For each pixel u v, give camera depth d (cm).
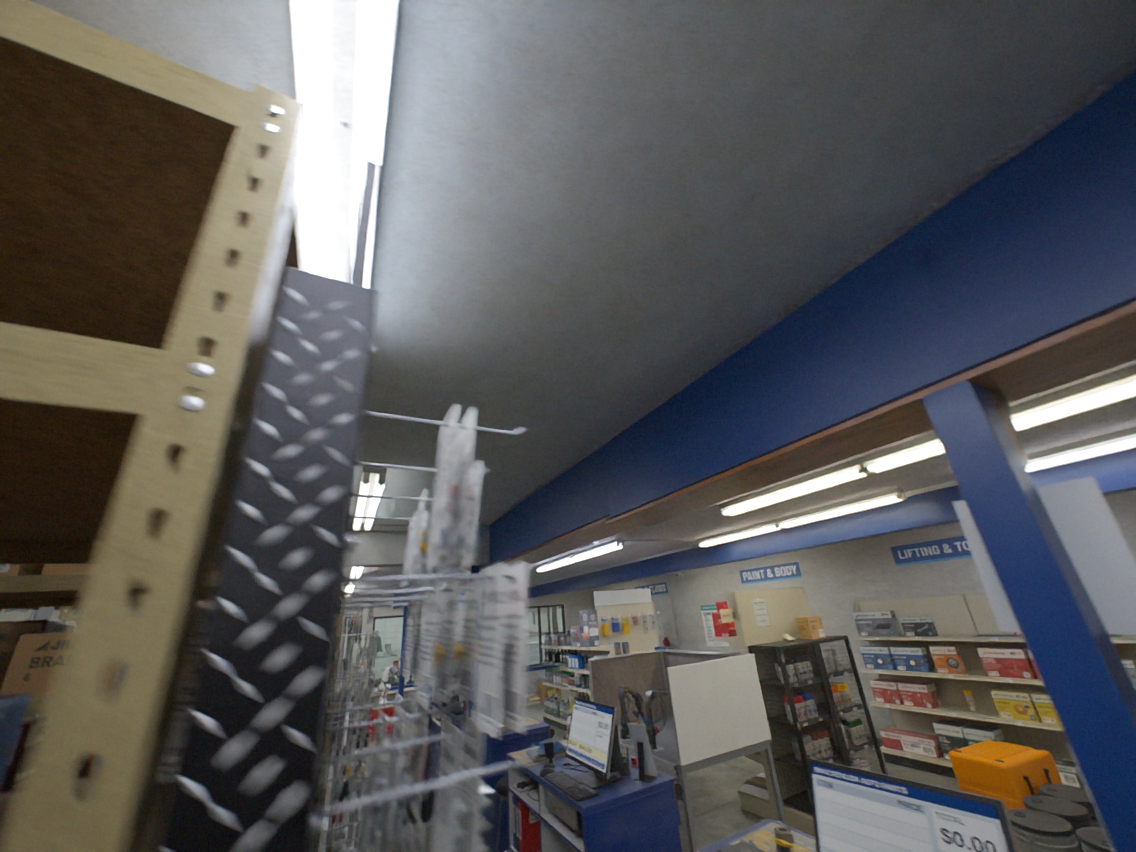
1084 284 75.4
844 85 71.7
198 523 23.3
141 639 20.7
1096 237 74.7
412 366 139.4
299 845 20.6
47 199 40.7
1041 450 288.5
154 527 59.0
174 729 52.9
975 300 88.8
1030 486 83.2
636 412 184.8
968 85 73.2
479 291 110.0
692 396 162.1
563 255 101.1
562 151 78.4
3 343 22.2
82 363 23.5
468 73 66.2
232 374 26.7
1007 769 330.0
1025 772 333.7
